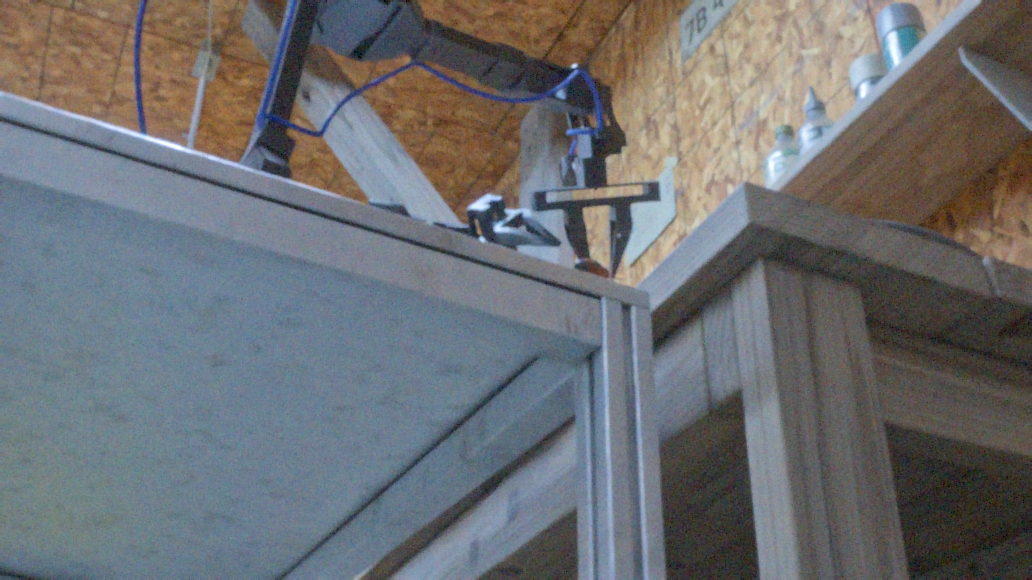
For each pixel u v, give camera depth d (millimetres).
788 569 660
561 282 756
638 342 762
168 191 646
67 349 842
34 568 1301
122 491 1084
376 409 919
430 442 972
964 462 862
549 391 807
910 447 838
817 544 666
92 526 1171
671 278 831
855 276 802
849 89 1877
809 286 779
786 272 776
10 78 3120
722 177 2211
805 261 786
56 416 943
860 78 1626
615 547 670
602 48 2969
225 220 655
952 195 1564
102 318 802
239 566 1269
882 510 702
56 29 2959
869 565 675
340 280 685
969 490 1141
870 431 733
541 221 2904
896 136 1459
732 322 789
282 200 681
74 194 616
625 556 671
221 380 880
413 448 983
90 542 1215
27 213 629
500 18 2923
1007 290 829
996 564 1263
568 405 824
